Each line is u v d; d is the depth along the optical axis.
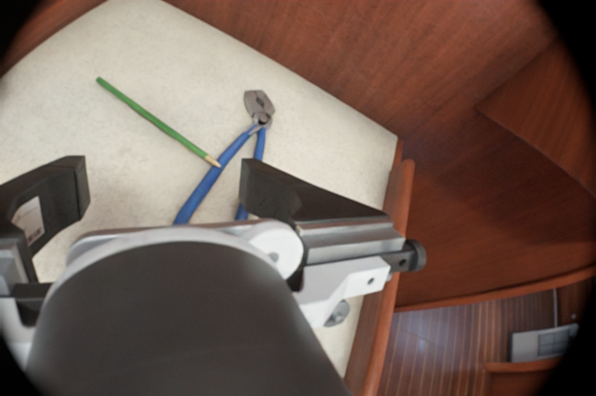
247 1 0.317
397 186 0.321
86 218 0.210
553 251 0.462
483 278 0.624
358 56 0.328
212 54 0.336
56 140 0.225
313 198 0.115
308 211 0.103
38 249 0.093
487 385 1.291
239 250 0.052
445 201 0.471
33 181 0.092
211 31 0.354
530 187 0.379
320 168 0.321
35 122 0.223
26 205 0.085
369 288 0.091
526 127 0.225
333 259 0.090
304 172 0.310
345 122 0.371
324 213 0.103
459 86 0.310
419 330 1.287
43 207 0.096
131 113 0.263
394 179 0.337
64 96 0.244
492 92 0.295
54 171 0.103
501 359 1.396
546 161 0.335
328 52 0.337
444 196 0.462
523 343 1.381
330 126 0.357
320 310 0.073
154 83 0.287
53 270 0.186
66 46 0.266
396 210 0.297
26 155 0.210
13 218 0.075
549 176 0.350
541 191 0.375
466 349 1.339
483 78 0.291
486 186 0.411
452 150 0.384
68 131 0.232
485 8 0.236
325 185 0.313
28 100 0.228
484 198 0.431
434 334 1.308
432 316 1.348
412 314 1.311
